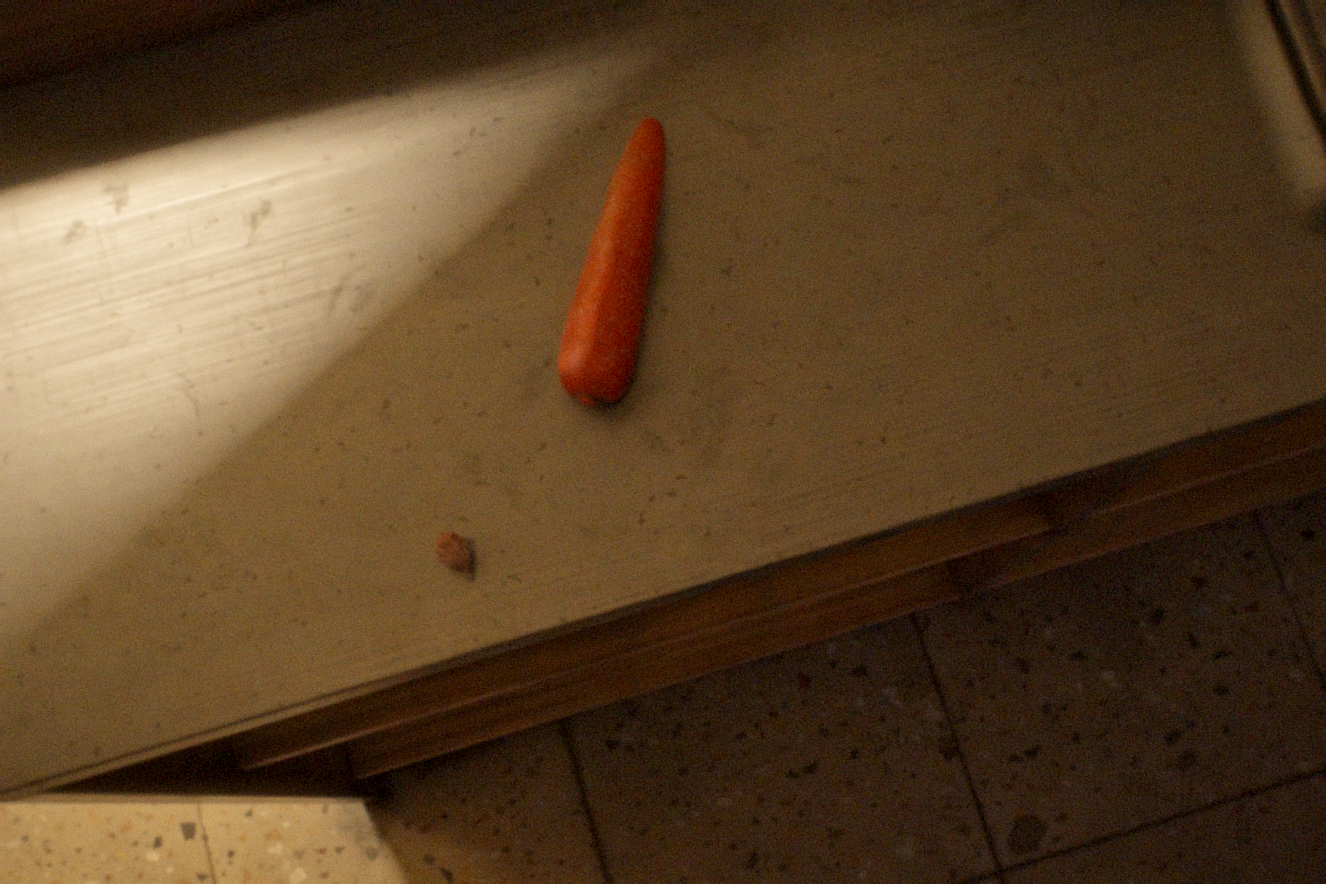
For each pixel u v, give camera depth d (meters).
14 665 0.737
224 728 0.731
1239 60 0.804
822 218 0.786
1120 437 0.756
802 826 1.585
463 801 1.596
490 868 1.580
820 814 1.588
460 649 0.736
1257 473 1.543
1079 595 1.638
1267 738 1.599
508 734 1.612
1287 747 1.597
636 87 0.805
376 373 0.770
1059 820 1.583
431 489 0.755
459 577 0.744
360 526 0.751
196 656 0.737
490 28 0.815
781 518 0.749
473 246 0.785
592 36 0.813
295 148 0.800
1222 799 1.585
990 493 0.750
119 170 0.798
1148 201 0.786
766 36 0.811
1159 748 1.599
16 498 0.757
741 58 0.808
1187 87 0.801
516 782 1.600
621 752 1.606
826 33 0.811
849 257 0.781
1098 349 0.767
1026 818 1.584
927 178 0.790
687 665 1.505
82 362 0.773
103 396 0.769
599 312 0.732
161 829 1.594
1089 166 0.791
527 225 0.787
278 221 0.790
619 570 0.744
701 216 0.787
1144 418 0.758
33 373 0.772
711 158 0.795
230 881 1.580
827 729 1.608
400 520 0.751
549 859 1.581
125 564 0.748
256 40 0.815
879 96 0.802
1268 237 0.780
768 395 0.764
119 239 0.789
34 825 1.597
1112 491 0.998
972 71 0.805
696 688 1.621
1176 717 1.606
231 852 1.587
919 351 0.768
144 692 0.733
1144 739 1.601
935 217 0.785
